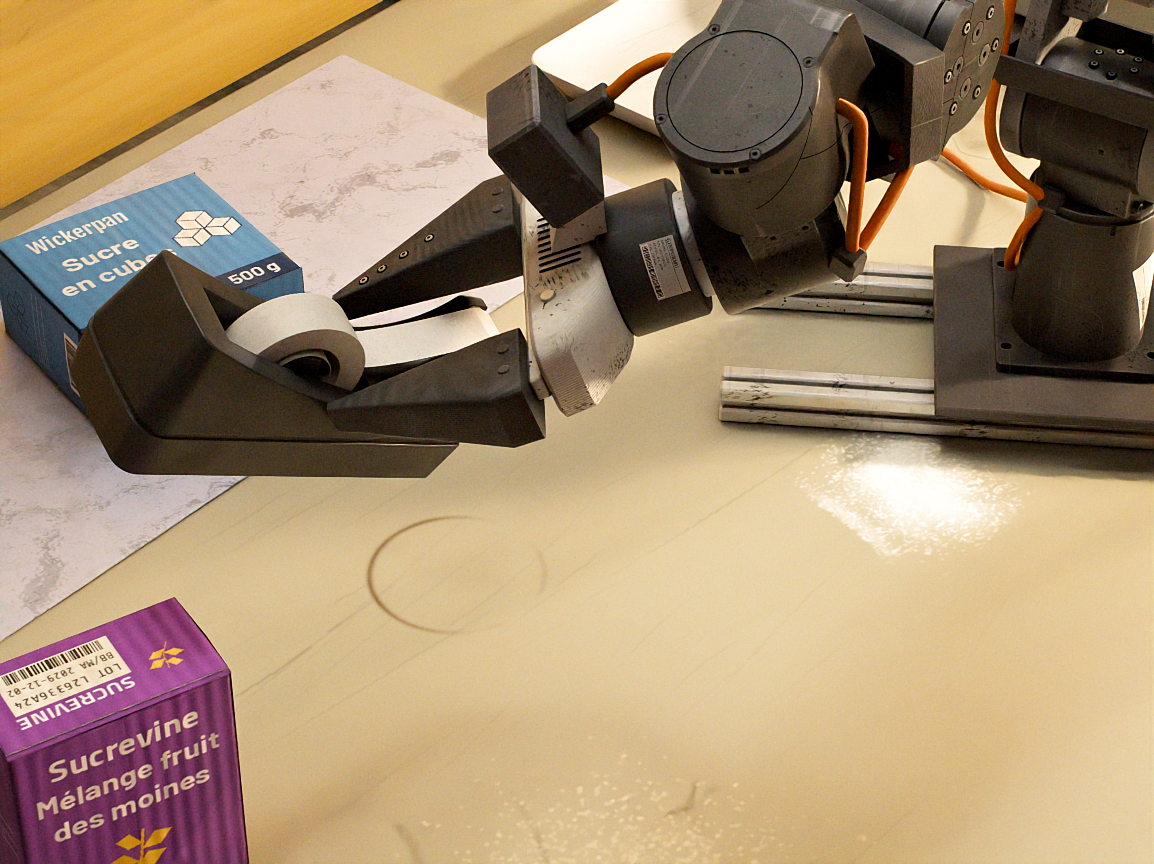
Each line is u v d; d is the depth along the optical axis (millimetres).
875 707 1169
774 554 1247
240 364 976
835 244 988
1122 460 1303
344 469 1054
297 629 1205
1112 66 1243
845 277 985
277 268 1326
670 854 1101
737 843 1106
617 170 1500
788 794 1128
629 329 1011
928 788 1131
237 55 1559
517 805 1122
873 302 1389
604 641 1201
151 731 1001
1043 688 1179
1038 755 1147
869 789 1131
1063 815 1120
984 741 1153
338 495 1278
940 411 1292
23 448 1302
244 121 1535
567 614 1214
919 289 1380
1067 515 1271
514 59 1593
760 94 931
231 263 1329
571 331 974
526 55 1597
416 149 1513
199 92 1547
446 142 1519
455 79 1575
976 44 1007
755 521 1266
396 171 1495
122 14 1473
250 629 1205
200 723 1014
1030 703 1172
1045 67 1234
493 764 1140
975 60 1012
